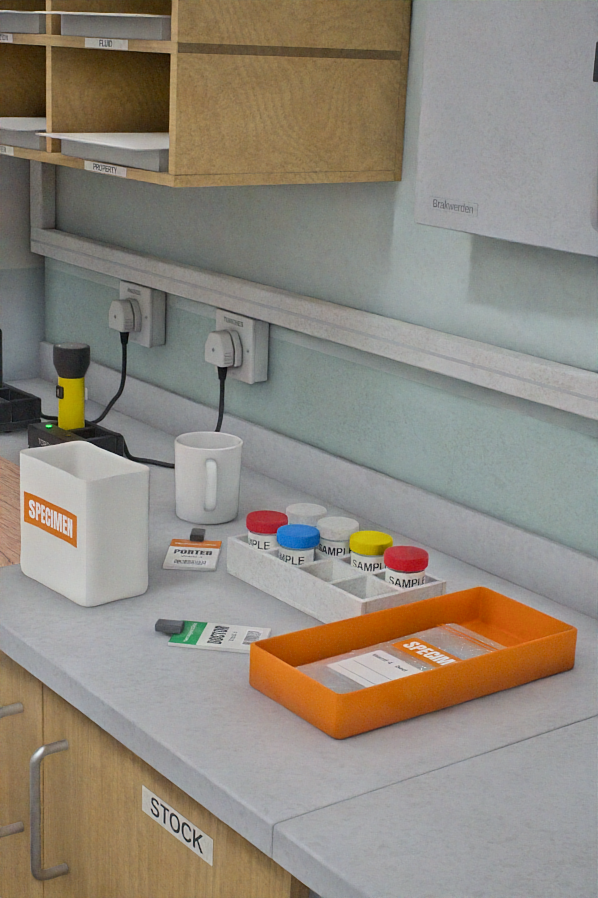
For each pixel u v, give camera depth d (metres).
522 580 1.571
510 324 1.555
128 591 1.494
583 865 1.043
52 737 1.411
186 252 2.040
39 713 1.427
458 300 1.614
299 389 1.869
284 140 1.554
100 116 1.713
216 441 1.774
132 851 1.308
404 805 1.114
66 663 1.337
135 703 1.264
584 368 1.479
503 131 1.407
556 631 1.382
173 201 2.050
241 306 1.901
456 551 1.650
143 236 2.125
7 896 1.547
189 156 1.490
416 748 1.205
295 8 1.524
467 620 1.455
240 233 1.930
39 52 1.931
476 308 1.593
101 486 1.443
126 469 1.513
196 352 2.051
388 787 1.140
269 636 1.417
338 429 1.815
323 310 1.764
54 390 2.339
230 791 1.124
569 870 1.036
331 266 1.785
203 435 1.772
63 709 1.384
